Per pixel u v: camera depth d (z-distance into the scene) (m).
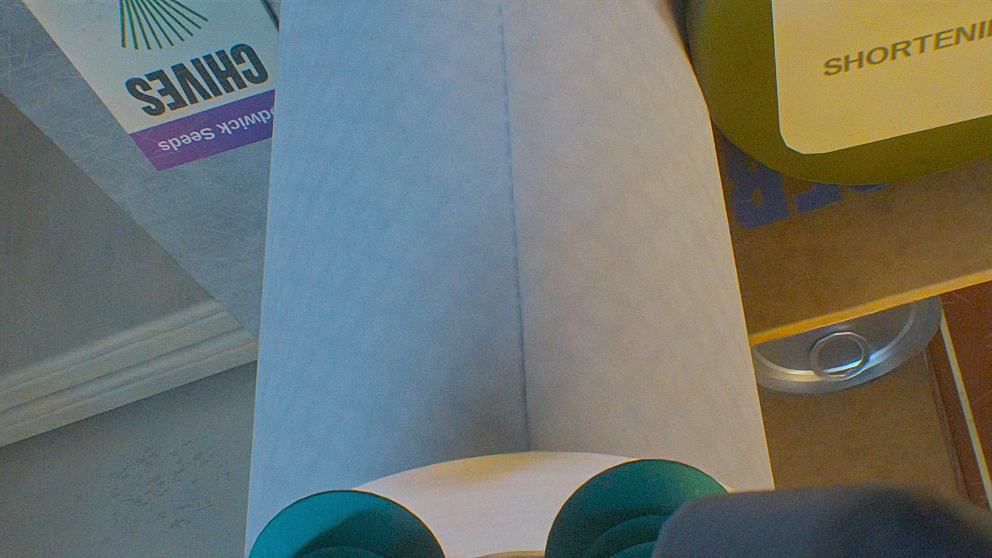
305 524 0.177
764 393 0.662
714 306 0.256
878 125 0.318
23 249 1.227
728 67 0.298
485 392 0.221
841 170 0.332
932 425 0.619
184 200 0.524
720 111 0.310
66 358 1.154
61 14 0.436
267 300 0.274
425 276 0.236
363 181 0.256
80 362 1.167
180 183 0.515
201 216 0.533
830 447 0.634
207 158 0.504
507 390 0.221
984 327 0.478
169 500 1.155
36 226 1.232
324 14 0.292
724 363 0.249
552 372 0.223
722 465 0.232
